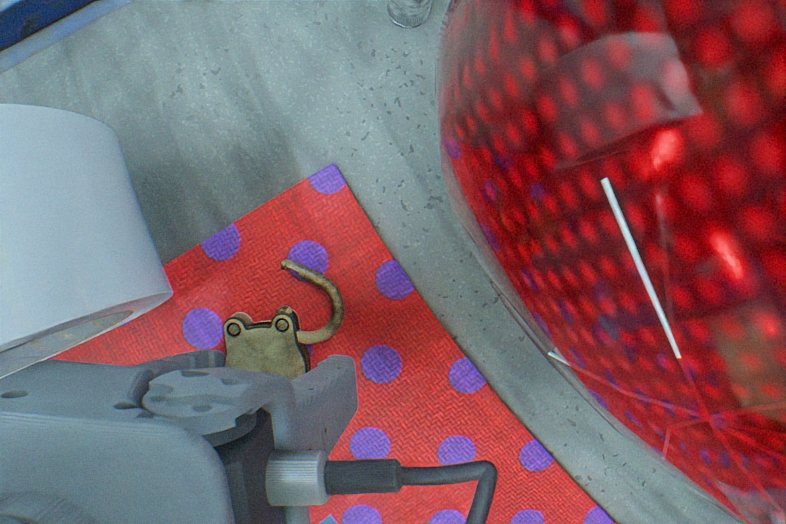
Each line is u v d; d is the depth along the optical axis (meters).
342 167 0.159
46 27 0.114
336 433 0.099
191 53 0.139
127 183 0.094
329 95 0.161
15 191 0.058
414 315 0.158
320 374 0.110
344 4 0.169
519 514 0.155
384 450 0.141
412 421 0.148
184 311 0.121
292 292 0.140
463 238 0.174
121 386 0.055
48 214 0.063
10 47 0.107
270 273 0.138
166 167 0.129
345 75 0.165
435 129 0.177
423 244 0.166
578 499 0.166
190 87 0.137
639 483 0.181
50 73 0.112
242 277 0.133
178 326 0.119
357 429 0.139
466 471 0.082
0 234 0.053
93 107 0.119
